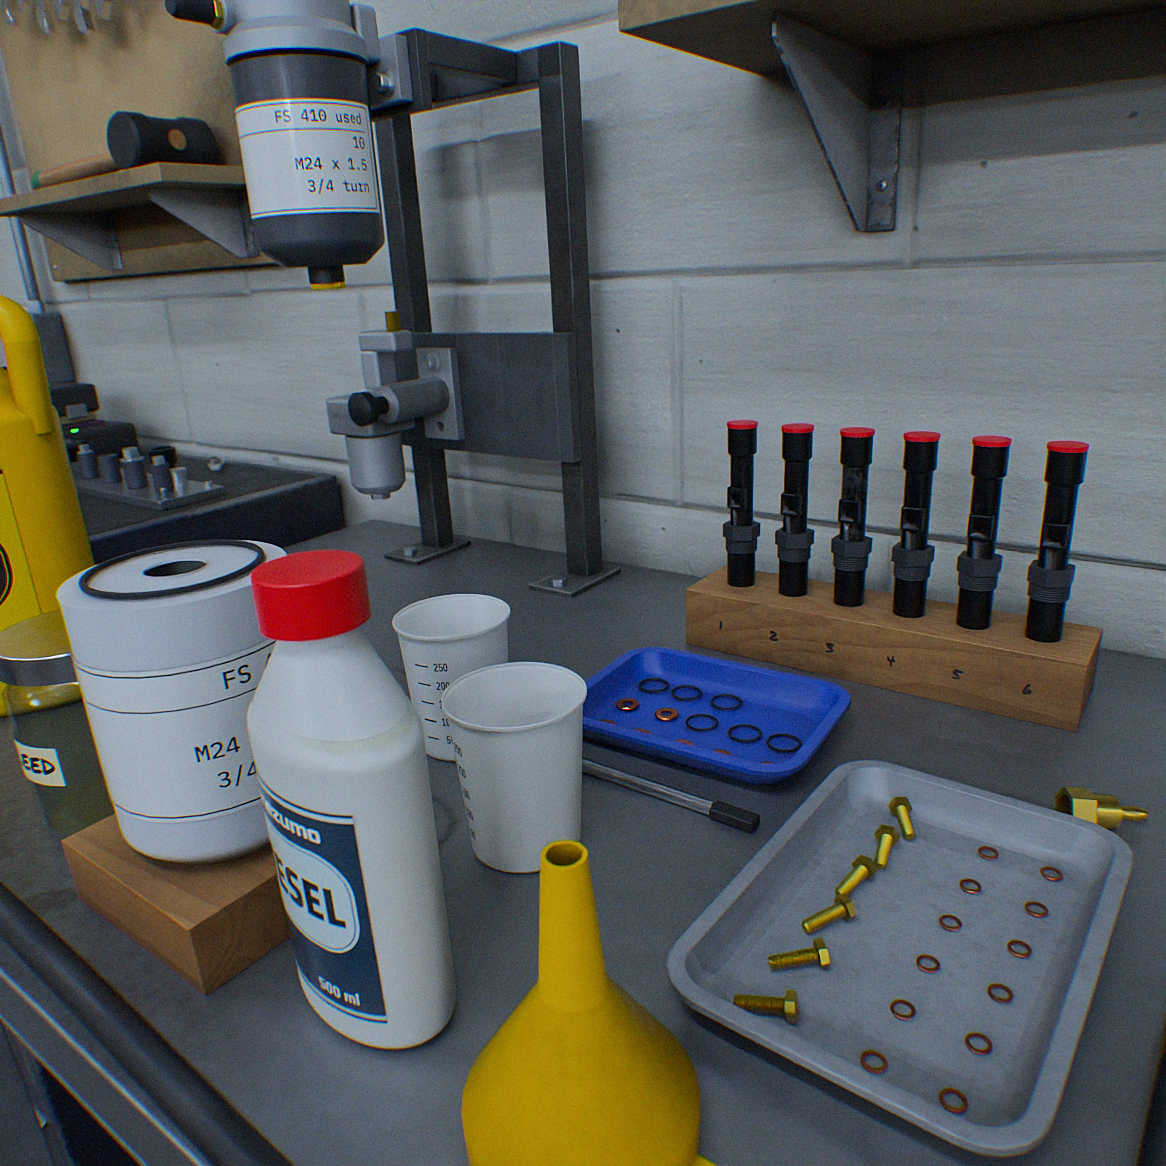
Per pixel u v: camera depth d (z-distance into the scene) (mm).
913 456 558
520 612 761
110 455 1068
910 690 583
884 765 469
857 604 615
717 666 600
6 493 573
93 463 1096
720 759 484
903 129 617
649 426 814
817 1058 299
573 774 425
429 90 638
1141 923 377
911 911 389
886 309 659
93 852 404
